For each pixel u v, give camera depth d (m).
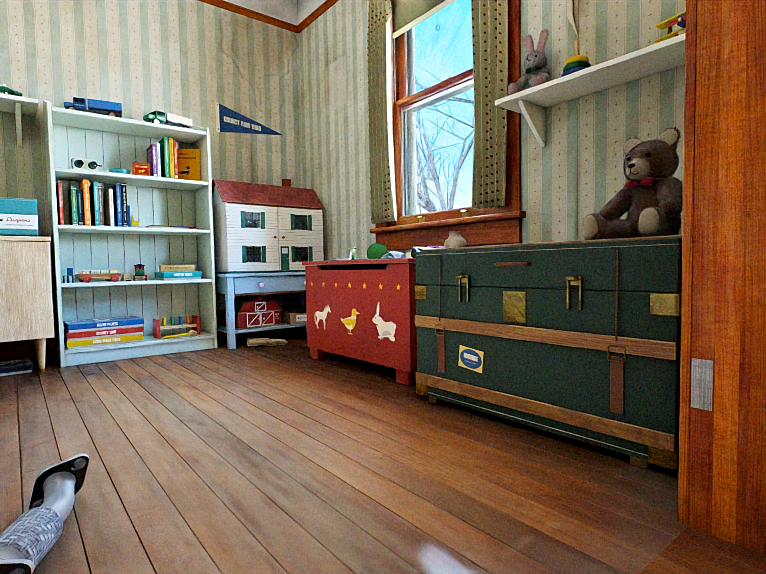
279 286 3.015
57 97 2.601
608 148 1.752
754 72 0.755
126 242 2.794
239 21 3.231
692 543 0.811
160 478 1.098
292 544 0.827
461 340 1.539
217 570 0.760
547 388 1.297
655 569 0.743
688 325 0.850
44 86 2.564
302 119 3.528
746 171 0.769
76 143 2.623
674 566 0.749
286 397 1.763
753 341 0.772
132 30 2.823
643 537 0.830
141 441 1.337
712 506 0.829
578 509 0.927
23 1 2.496
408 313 1.868
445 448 1.247
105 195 2.638
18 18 2.485
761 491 0.773
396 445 1.274
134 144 2.805
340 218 3.188
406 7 2.608
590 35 1.785
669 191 1.268
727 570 0.738
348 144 3.073
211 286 2.864
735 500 0.802
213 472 1.125
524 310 1.339
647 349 1.079
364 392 1.813
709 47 0.801
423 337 1.681
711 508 0.831
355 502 0.970
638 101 1.662
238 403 1.696
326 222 3.331
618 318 1.136
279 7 3.414
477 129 2.146
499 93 2.041
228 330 2.822
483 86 2.106
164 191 2.917
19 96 2.295
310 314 2.485
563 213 1.906
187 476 1.106
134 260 2.824
